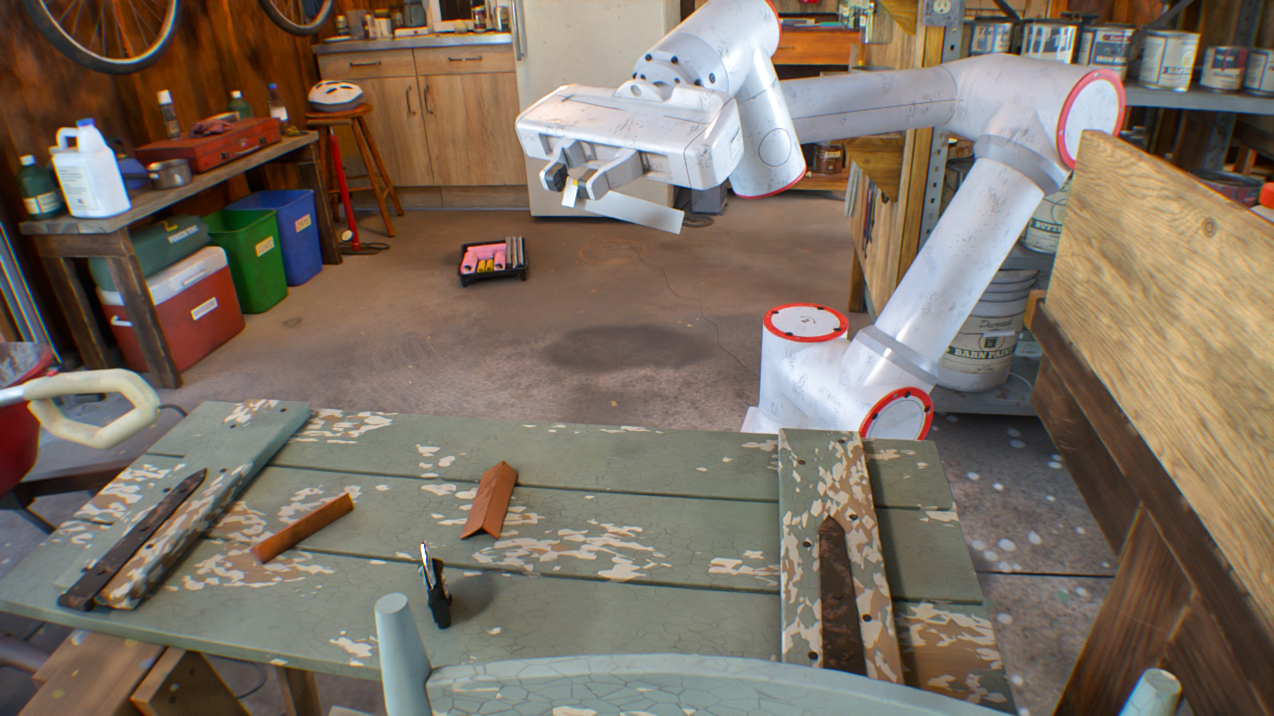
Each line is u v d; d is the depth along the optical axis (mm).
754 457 772
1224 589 372
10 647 875
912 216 1658
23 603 597
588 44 3161
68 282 2131
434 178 3754
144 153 2377
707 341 2454
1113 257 530
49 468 1903
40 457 1951
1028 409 1870
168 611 594
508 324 2620
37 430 1254
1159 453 454
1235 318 378
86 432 984
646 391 2185
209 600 607
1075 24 1595
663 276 2964
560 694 353
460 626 582
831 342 940
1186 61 1438
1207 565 390
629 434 817
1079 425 628
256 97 3284
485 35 3337
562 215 3577
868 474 739
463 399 2177
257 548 636
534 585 621
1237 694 378
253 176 3061
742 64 628
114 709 526
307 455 796
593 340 2487
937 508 691
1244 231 370
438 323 2648
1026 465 1799
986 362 1881
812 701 336
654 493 729
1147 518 502
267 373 2357
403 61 3474
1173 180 447
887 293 1760
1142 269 485
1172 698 277
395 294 2900
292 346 2525
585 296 2814
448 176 3738
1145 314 480
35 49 2137
